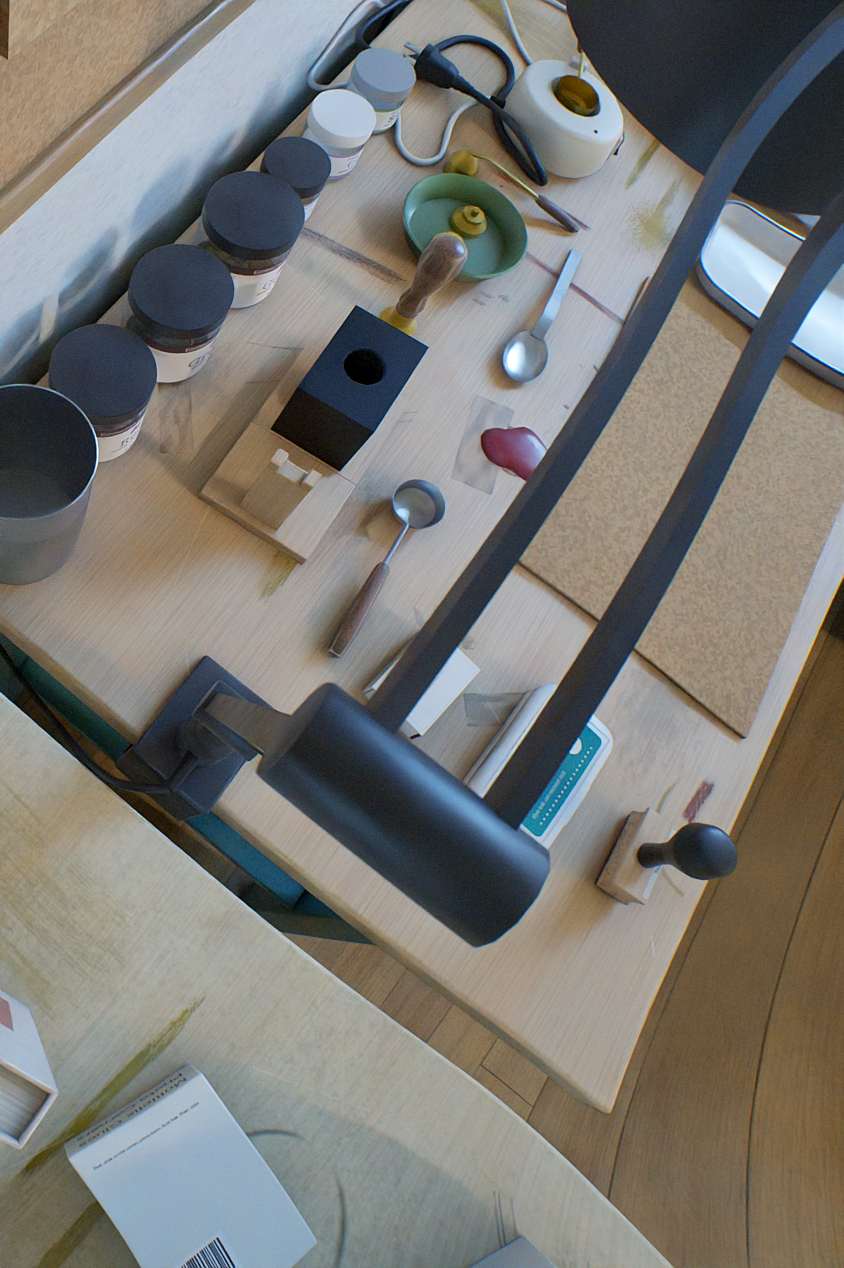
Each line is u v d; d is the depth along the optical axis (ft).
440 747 1.658
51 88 1.253
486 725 1.674
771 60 0.849
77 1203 1.345
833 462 1.896
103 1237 1.322
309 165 2.008
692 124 0.913
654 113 0.939
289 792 0.449
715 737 1.656
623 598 0.471
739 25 0.855
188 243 2.104
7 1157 1.377
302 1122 1.397
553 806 1.546
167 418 1.921
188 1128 1.317
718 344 2.017
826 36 0.539
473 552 1.812
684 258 0.504
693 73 0.894
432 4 2.465
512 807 0.432
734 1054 3.519
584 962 1.492
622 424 1.921
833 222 0.514
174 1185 1.278
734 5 0.855
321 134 2.071
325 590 1.776
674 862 1.370
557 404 1.952
